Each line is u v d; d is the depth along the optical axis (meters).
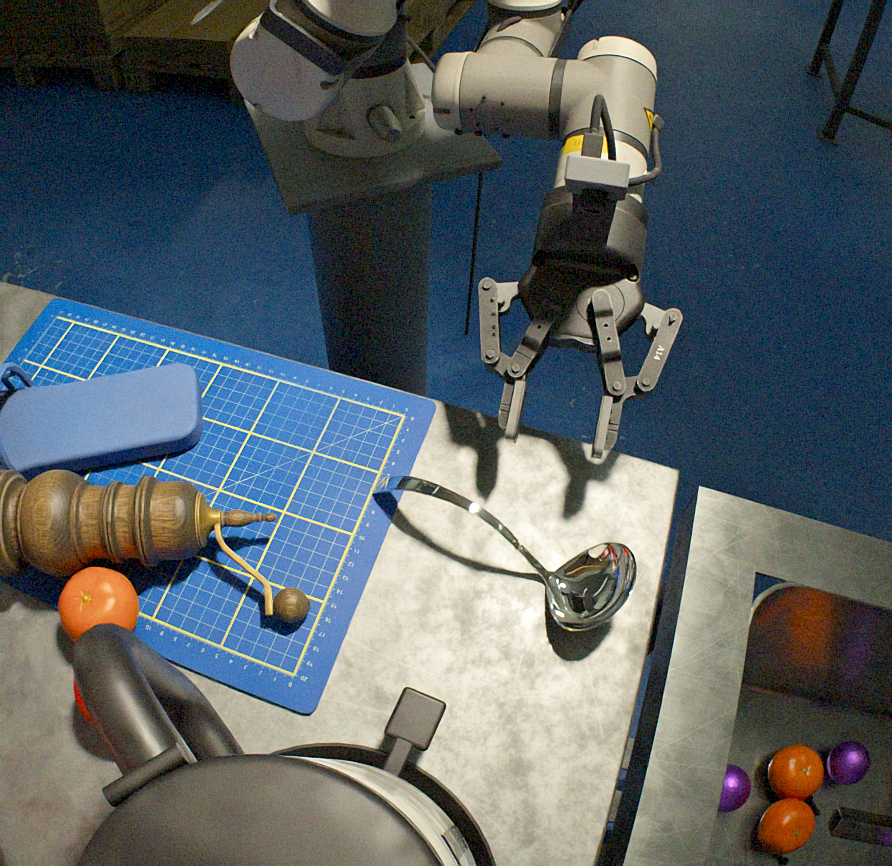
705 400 1.597
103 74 2.234
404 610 0.441
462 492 0.488
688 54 2.561
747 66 2.556
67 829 0.352
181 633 0.423
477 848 0.347
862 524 1.428
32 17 2.094
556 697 0.413
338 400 0.523
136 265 1.784
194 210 1.907
